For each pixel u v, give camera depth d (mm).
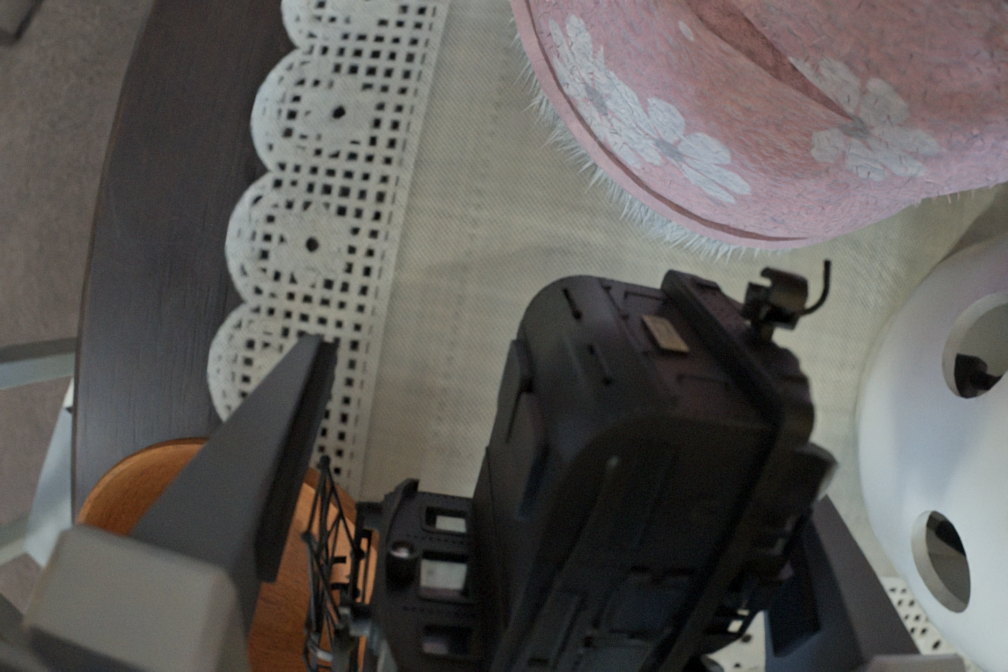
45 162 1035
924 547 145
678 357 66
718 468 58
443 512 95
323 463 82
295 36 221
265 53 224
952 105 73
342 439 234
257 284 230
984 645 115
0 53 1024
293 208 227
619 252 221
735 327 69
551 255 223
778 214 137
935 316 153
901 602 226
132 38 1005
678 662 67
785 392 56
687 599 64
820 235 151
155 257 233
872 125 88
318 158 225
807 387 58
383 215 225
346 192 226
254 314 231
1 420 1086
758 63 91
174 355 235
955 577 195
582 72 136
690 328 75
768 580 65
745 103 106
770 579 65
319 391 73
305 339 77
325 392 76
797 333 219
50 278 1052
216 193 229
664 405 56
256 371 232
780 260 218
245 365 233
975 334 199
